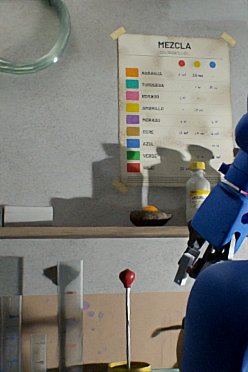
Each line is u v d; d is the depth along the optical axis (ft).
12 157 4.372
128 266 4.401
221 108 4.716
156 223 4.127
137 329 4.343
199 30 4.792
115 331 4.313
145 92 4.624
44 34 4.558
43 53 4.534
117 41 4.654
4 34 4.502
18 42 4.512
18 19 4.539
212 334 1.475
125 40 4.660
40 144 4.424
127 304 4.085
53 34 4.570
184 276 3.304
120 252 4.407
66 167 4.432
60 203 4.383
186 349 1.609
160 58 4.689
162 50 4.703
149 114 4.603
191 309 1.588
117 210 4.451
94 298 4.322
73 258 4.339
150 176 4.529
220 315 1.461
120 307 4.346
